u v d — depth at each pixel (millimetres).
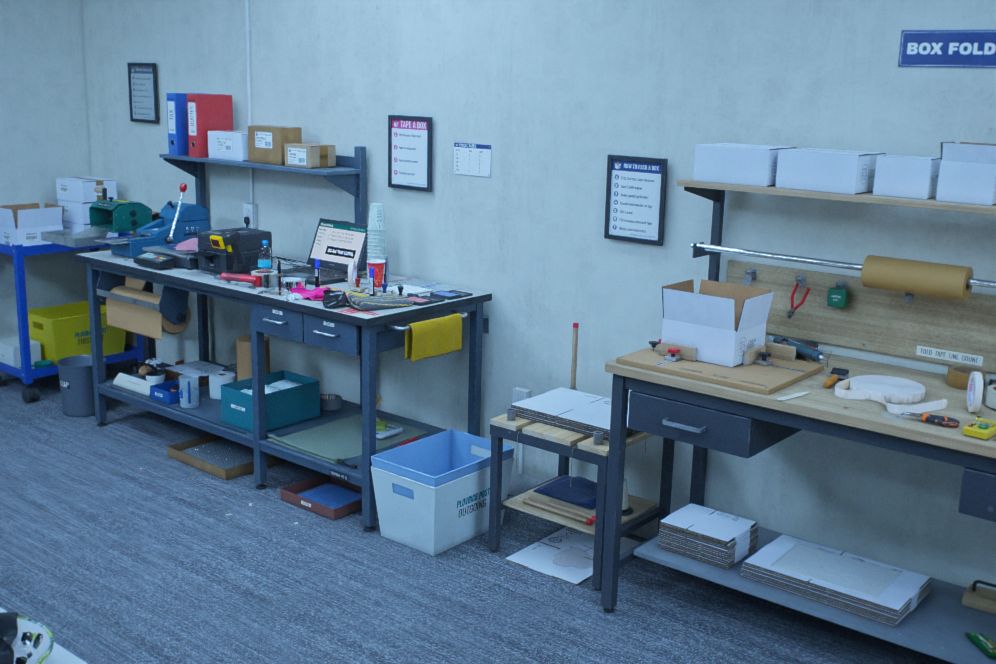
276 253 5407
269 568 3898
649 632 3515
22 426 5367
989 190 3007
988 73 3202
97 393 5356
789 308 3702
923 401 3114
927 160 3118
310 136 5113
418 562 3978
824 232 3598
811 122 3566
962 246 3327
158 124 5865
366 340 4061
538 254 4368
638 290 4094
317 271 4483
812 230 3623
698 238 3899
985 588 3375
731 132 3752
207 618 3528
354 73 4863
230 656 3302
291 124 5184
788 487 3829
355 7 4795
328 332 4163
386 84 4750
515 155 4362
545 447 3825
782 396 3126
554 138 4228
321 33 4957
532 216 4357
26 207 5975
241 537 4152
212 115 5281
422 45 4582
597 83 4064
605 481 3692
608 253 4154
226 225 5627
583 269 4240
